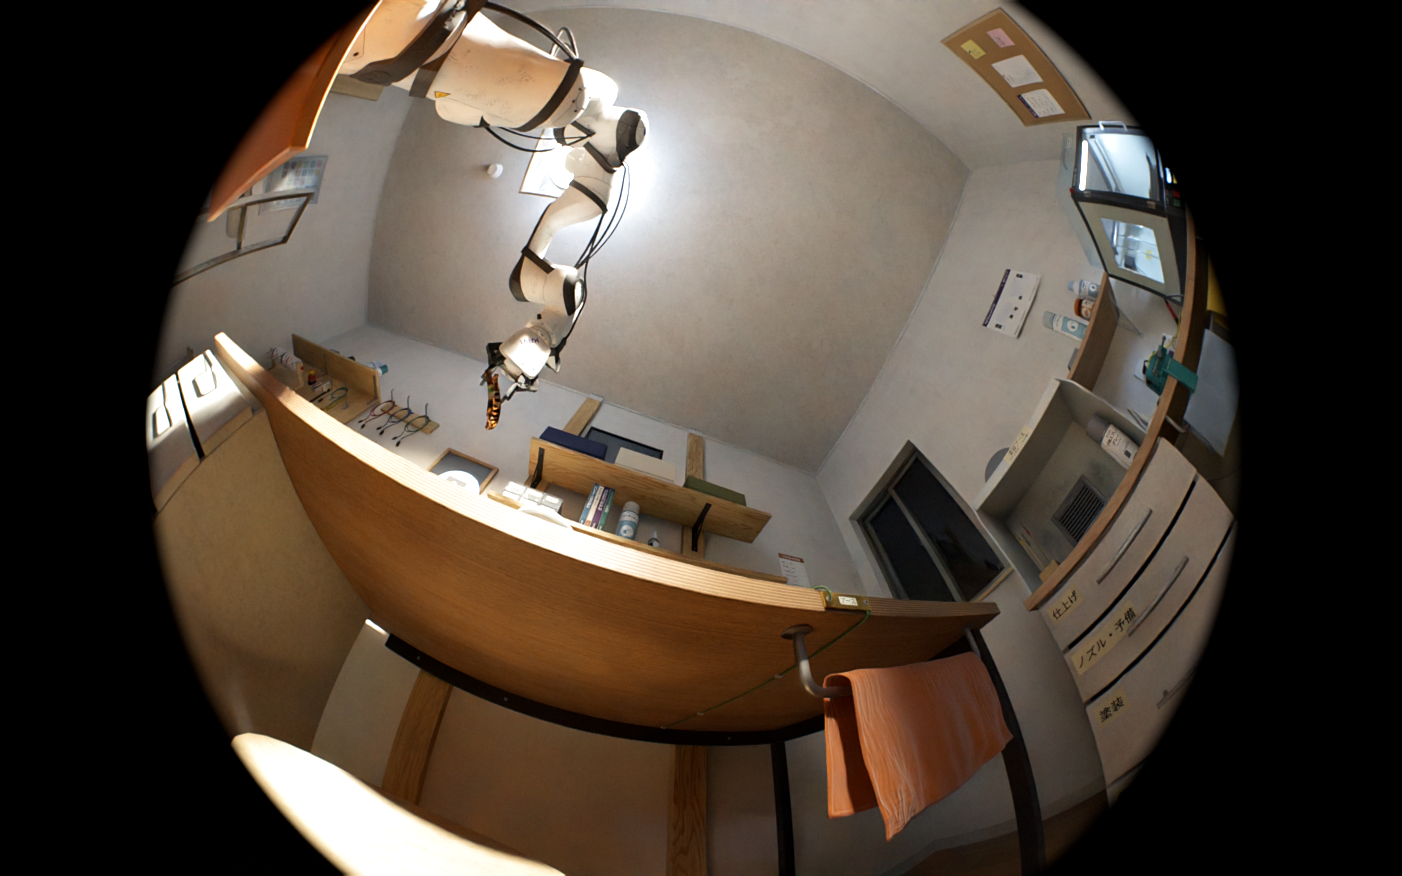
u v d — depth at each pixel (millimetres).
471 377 1557
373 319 1492
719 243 1440
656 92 935
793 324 1667
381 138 608
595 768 462
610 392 1904
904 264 1411
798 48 686
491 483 1059
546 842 243
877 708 166
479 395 1457
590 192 505
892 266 1429
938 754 125
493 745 403
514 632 262
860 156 1086
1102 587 159
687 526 1258
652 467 1213
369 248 1162
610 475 1125
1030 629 497
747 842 350
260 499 111
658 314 1653
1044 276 629
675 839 325
